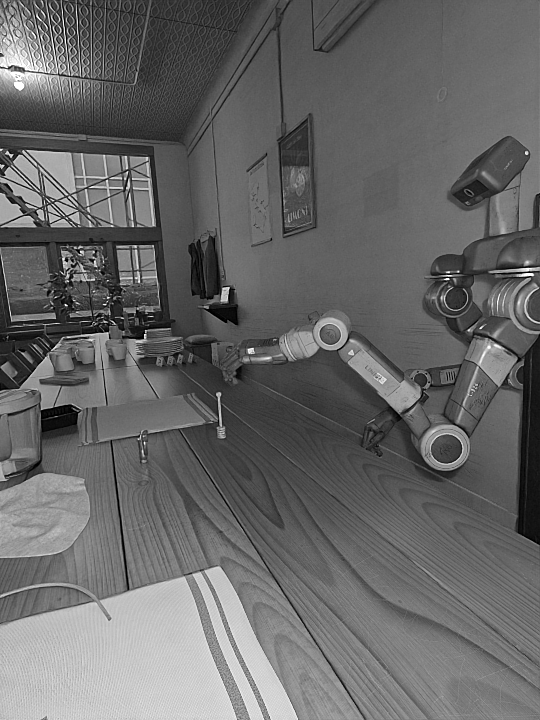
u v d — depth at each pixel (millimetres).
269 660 393
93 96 4623
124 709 354
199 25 3506
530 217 1549
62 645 423
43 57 3832
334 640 411
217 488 748
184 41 3715
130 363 2209
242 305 4702
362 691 358
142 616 455
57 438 1067
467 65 1718
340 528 599
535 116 1490
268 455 878
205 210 5674
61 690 374
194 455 903
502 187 866
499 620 423
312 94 2839
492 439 1816
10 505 701
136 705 356
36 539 604
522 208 1573
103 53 3825
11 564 561
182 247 6365
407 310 2218
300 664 387
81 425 1133
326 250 2904
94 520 660
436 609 442
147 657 403
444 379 1184
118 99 4727
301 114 3006
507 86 1572
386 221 2291
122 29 3499
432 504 649
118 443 1004
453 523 595
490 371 769
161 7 3260
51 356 2179
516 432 1705
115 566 544
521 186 1567
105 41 3648
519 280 749
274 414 1163
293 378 3658
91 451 961
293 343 812
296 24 2927
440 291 1148
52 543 600
